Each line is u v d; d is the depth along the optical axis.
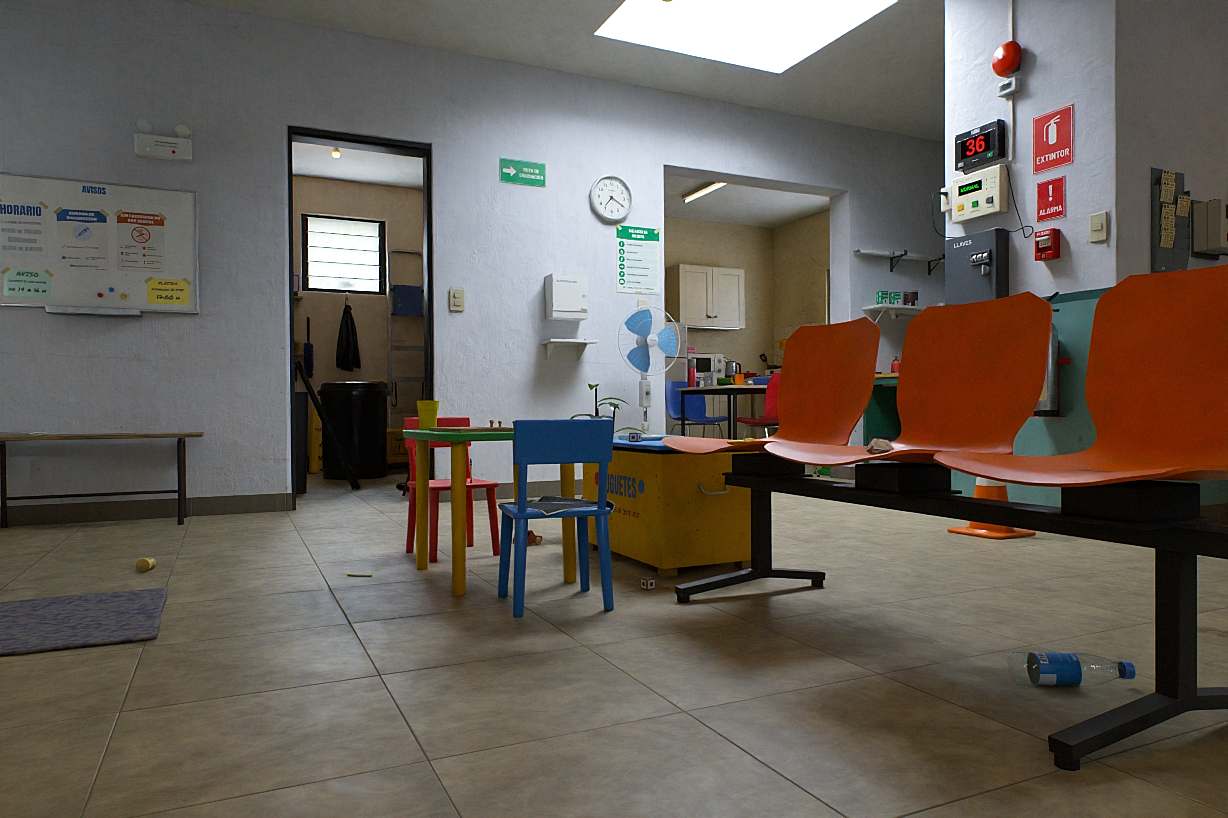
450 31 4.641
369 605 2.298
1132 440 1.563
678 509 2.655
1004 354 1.882
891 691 1.570
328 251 7.632
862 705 1.497
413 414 7.917
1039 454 3.712
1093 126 3.464
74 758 1.290
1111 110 3.393
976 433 1.908
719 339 9.423
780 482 2.270
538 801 1.138
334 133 4.620
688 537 2.672
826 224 8.877
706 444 2.357
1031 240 3.737
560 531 3.678
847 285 6.241
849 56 5.008
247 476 4.421
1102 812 1.096
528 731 1.387
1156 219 3.455
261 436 4.451
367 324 7.727
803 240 9.235
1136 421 1.570
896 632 1.983
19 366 3.982
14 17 3.966
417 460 2.793
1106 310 1.659
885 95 5.637
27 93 3.990
